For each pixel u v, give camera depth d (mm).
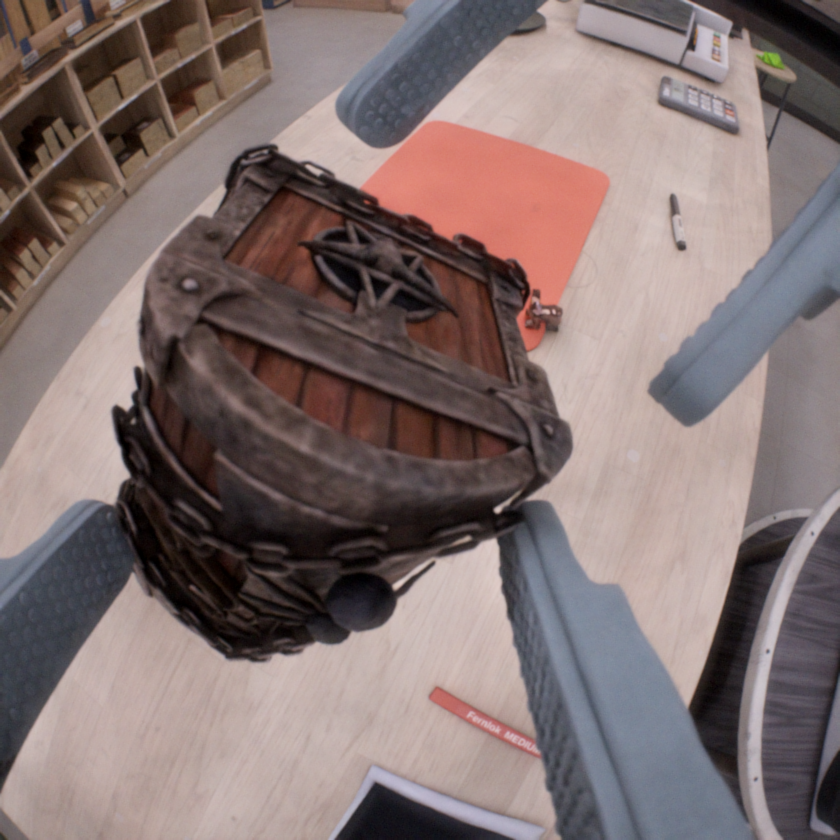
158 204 1846
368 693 332
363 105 110
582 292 527
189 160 2002
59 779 230
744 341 70
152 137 1826
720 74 824
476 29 110
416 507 72
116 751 268
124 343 464
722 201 636
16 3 1590
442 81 119
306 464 63
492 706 333
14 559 64
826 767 286
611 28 852
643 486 427
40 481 380
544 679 62
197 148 2051
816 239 64
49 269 1586
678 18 812
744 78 921
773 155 2375
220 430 63
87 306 1569
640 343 500
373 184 589
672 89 768
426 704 331
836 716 315
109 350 459
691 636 362
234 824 257
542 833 270
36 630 60
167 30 1744
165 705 303
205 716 305
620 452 441
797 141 2547
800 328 1719
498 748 315
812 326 1732
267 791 279
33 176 1280
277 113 2195
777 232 1999
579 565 80
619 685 52
